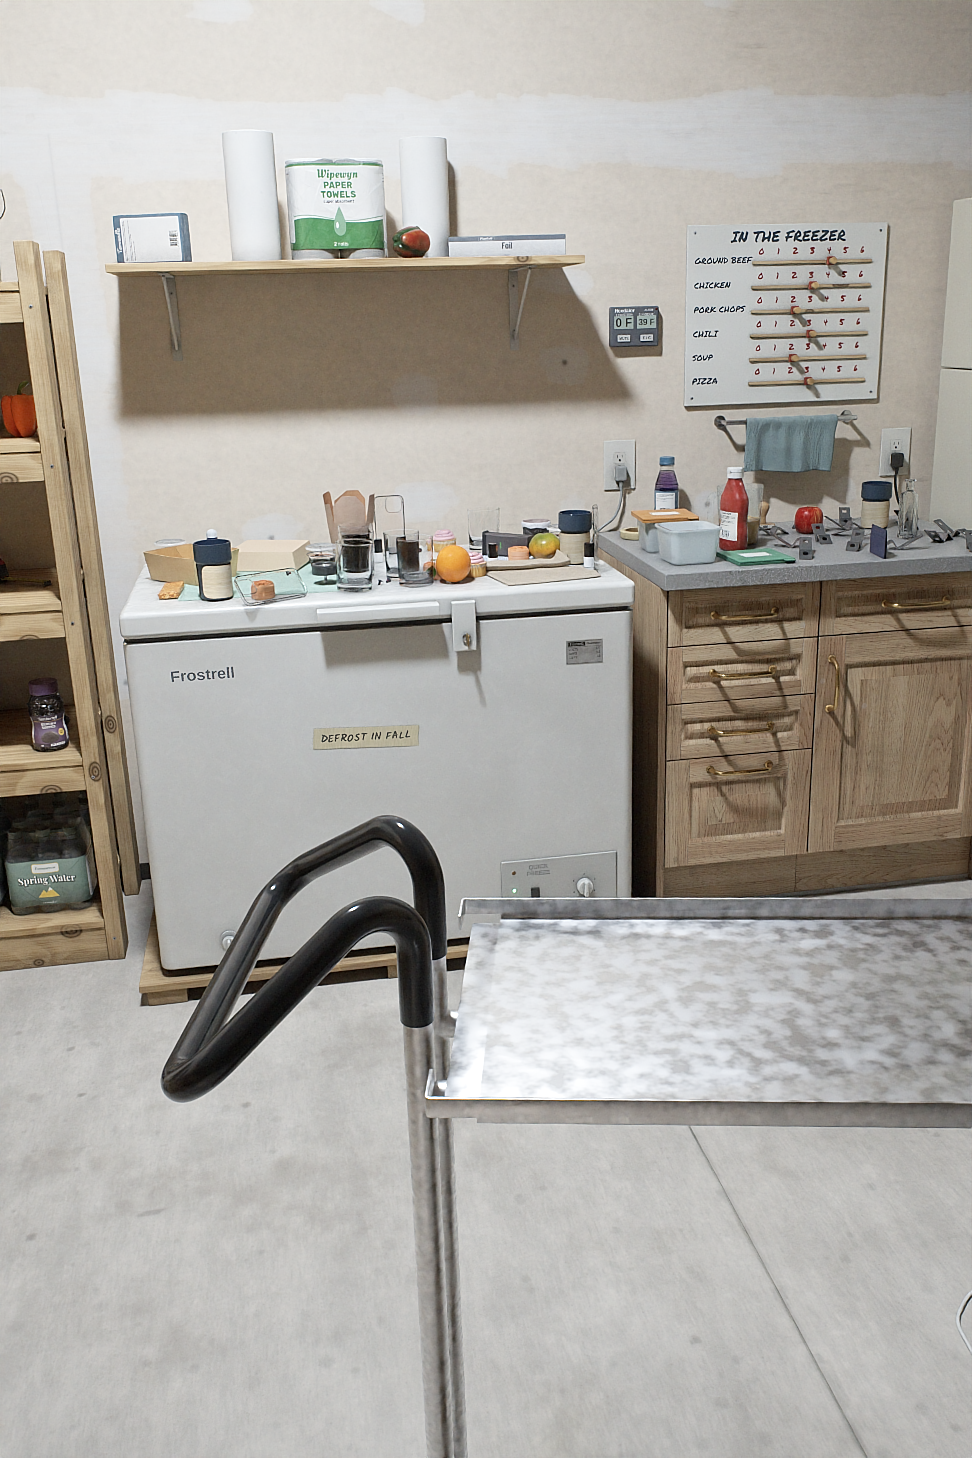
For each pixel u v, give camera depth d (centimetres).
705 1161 227.9
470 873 291.6
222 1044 91.6
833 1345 186.7
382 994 287.5
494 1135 236.8
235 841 278.7
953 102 329.1
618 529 346.4
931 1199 216.7
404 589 275.3
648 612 302.0
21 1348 190.2
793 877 328.5
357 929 96.0
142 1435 174.7
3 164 293.3
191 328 311.2
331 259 285.4
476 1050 102.4
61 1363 187.2
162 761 270.4
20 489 314.9
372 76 302.1
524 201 316.8
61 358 298.5
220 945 285.4
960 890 330.9
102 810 294.7
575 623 278.3
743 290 332.1
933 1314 191.9
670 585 287.4
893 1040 102.2
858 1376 181.2
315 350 318.1
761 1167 225.9
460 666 276.4
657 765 304.7
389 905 98.0
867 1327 189.8
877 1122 91.5
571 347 329.6
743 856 316.4
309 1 295.0
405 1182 224.5
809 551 300.0
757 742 307.8
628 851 297.9
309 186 287.9
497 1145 233.9
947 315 339.0
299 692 271.4
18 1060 265.3
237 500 325.4
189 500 323.2
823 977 112.1
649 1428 173.6
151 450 317.9
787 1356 185.0
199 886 280.3
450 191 312.9
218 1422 176.4
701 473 346.0
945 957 115.0
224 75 296.3
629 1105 92.2
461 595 271.5
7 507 315.6
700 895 325.0
